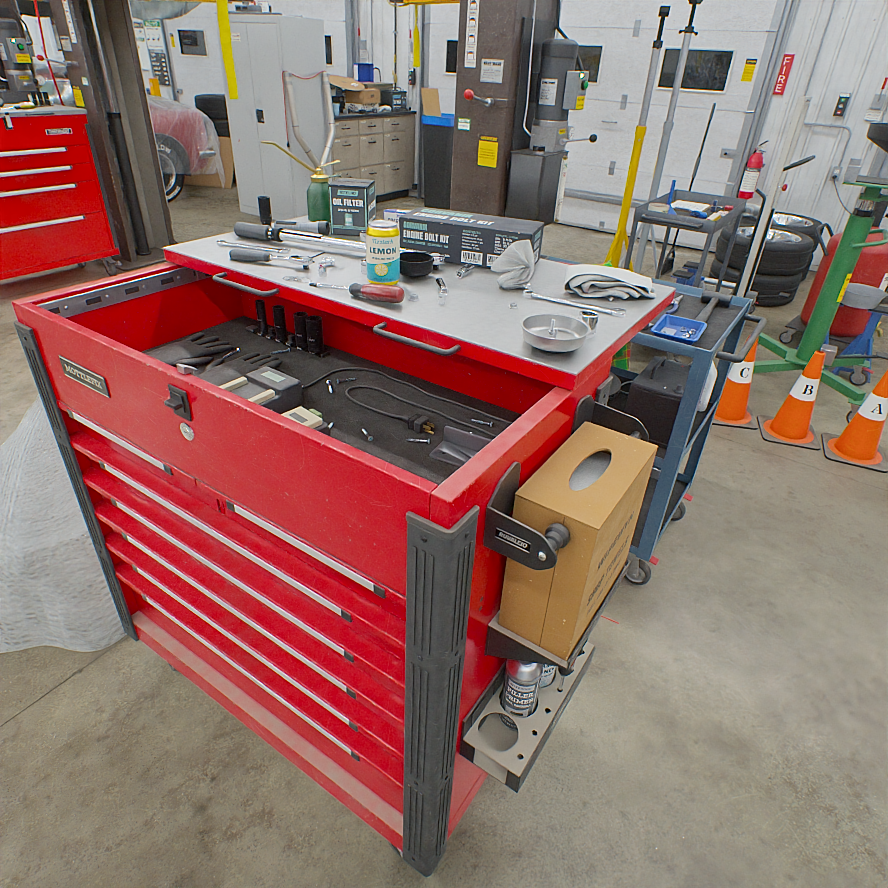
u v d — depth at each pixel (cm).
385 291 112.3
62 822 143.0
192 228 600.8
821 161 532.9
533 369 96.6
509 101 268.8
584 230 665.4
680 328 183.0
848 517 254.6
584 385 99.1
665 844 144.7
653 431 194.4
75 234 433.5
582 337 96.0
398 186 747.4
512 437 82.8
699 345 172.9
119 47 451.1
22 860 136.1
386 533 80.0
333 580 99.2
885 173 506.2
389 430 115.6
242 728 164.6
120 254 498.4
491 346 99.8
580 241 624.1
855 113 506.6
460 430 109.9
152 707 168.6
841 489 271.6
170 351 134.5
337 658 109.6
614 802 152.4
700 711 175.0
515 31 255.3
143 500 129.5
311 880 135.3
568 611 88.1
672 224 321.2
